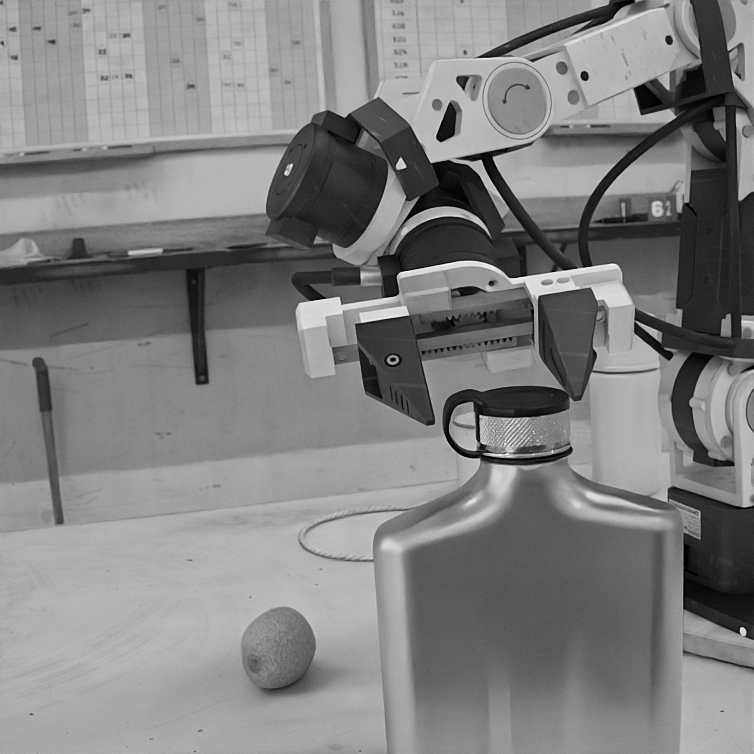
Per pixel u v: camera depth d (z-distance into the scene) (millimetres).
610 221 2398
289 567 874
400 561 420
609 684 433
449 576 424
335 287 2432
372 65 2368
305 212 557
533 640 432
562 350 477
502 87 566
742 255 653
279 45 2315
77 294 2291
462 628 428
